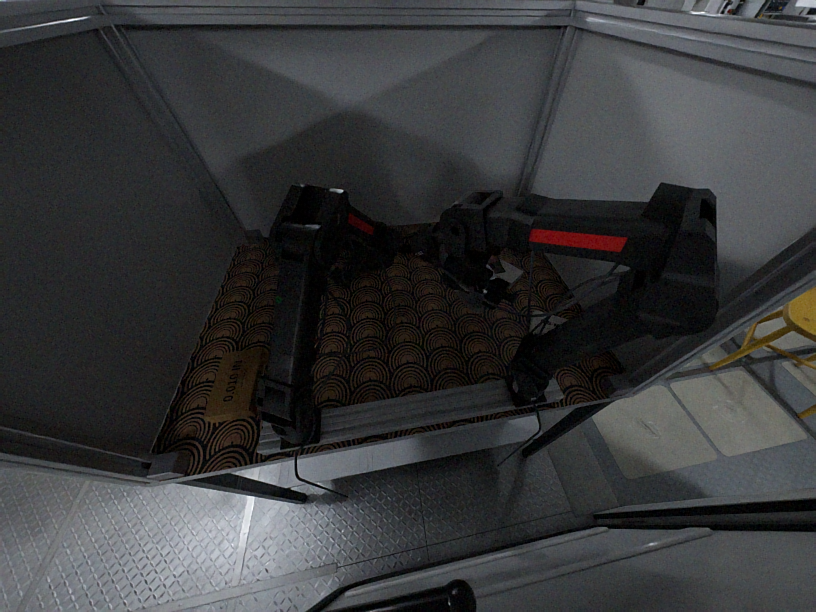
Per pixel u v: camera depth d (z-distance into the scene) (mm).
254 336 699
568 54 684
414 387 619
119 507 1099
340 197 403
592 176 678
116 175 533
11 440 326
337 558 1013
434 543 1044
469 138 828
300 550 1025
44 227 409
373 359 663
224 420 565
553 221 290
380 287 815
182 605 931
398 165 853
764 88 365
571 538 845
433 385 623
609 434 1302
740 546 444
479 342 698
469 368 651
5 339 354
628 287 308
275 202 874
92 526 1060
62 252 428
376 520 1085
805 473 1212
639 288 291
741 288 385
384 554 1022
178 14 526
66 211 441
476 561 809
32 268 390
